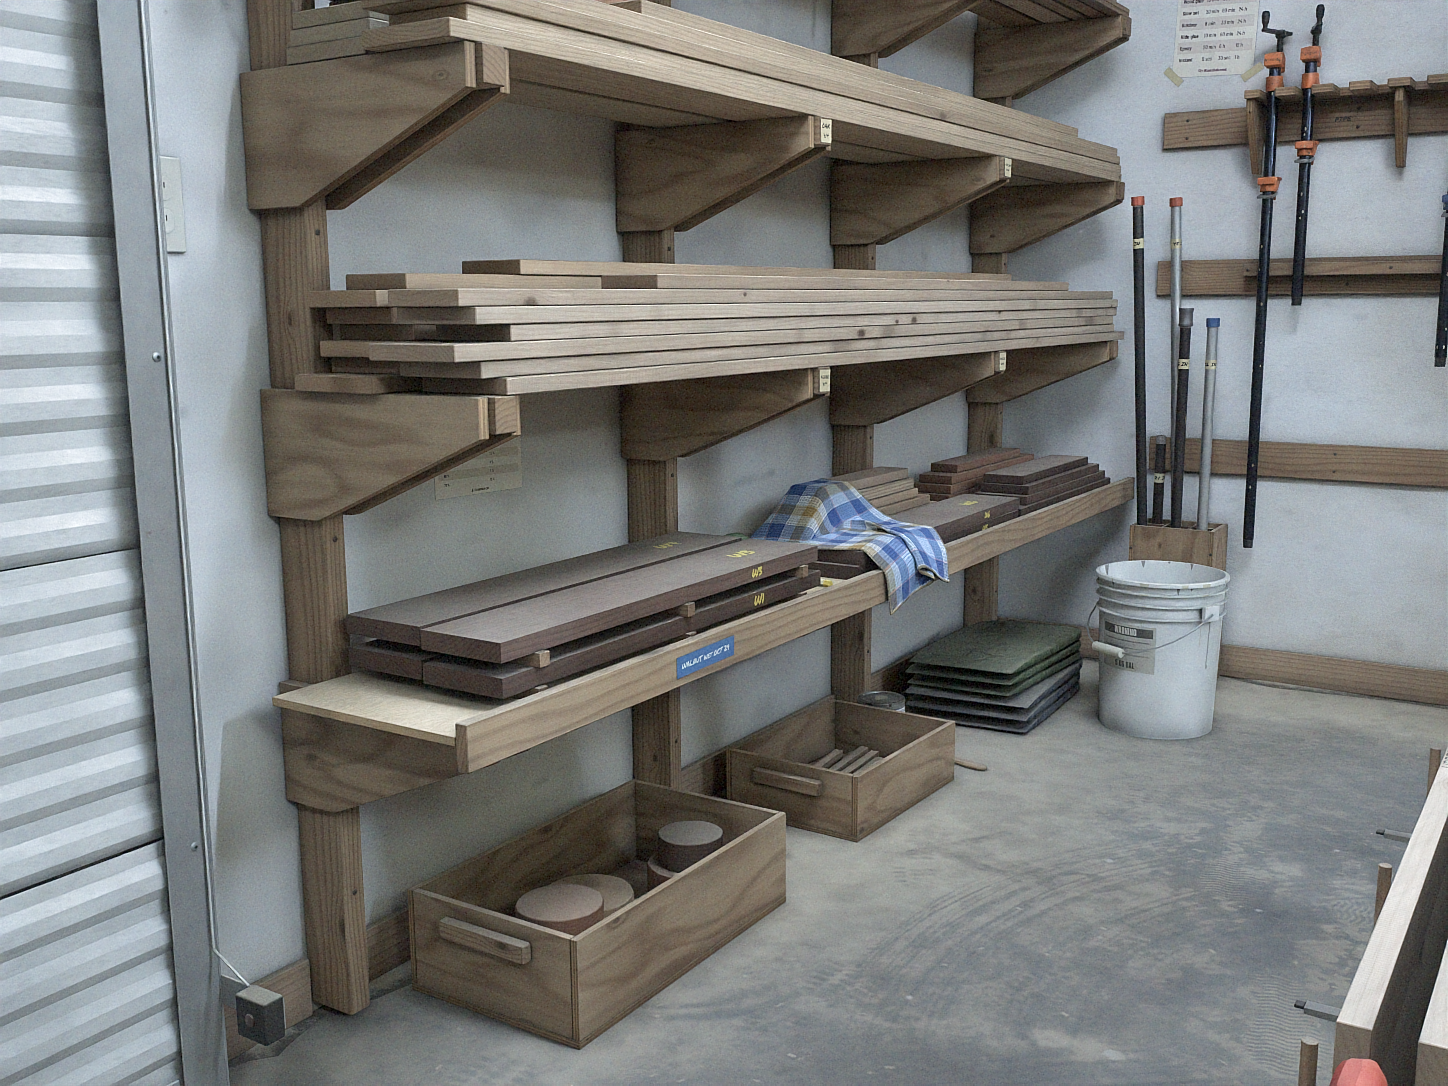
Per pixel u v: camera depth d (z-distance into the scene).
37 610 1.532
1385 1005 0.824
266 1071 1.849
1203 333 3.639
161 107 1.675
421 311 1.648
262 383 1.835
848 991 2.051
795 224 2.959
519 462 2.279
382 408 1.709
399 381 1.724
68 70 1.528
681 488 2.683
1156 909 2.317
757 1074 1.833
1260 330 3.468
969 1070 1.838
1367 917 2.281
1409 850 1.026
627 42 1.804
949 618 3.848
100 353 1.580
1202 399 3.665
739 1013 1.990
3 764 1.520
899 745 3.001
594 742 2.519
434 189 2.066
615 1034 1.935
